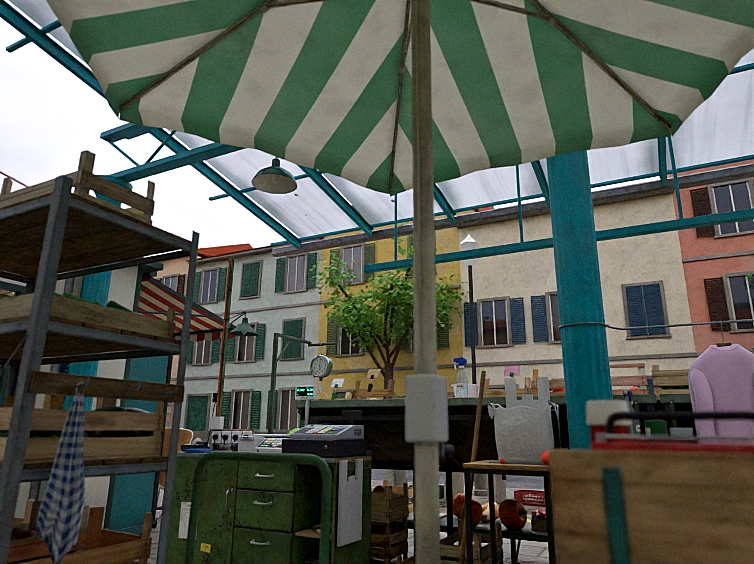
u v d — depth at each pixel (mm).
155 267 5325
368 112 2094
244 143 2100
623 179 5348
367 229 6555
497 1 1554
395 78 1989
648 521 676
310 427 3283
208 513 3269
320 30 1748
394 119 2161
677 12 1542
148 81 1834
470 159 2284
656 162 5105
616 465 707
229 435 3797
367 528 3184
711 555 638
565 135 2098
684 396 2655
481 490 8670
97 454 1643
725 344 2564
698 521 652
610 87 1891
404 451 4065
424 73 1293
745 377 2480
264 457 1635
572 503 720
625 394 2637
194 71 1830
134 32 1616
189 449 3464
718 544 638
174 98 1909
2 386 4070
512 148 2191
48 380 1474
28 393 1439
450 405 3181
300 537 3041
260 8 1659
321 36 1766
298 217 6640
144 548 1747
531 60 1831
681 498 665
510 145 2177
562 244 2809
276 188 4161
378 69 1931
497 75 1896
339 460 3001
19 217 1774
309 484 3173
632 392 2831
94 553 1598
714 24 1545
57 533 1408
